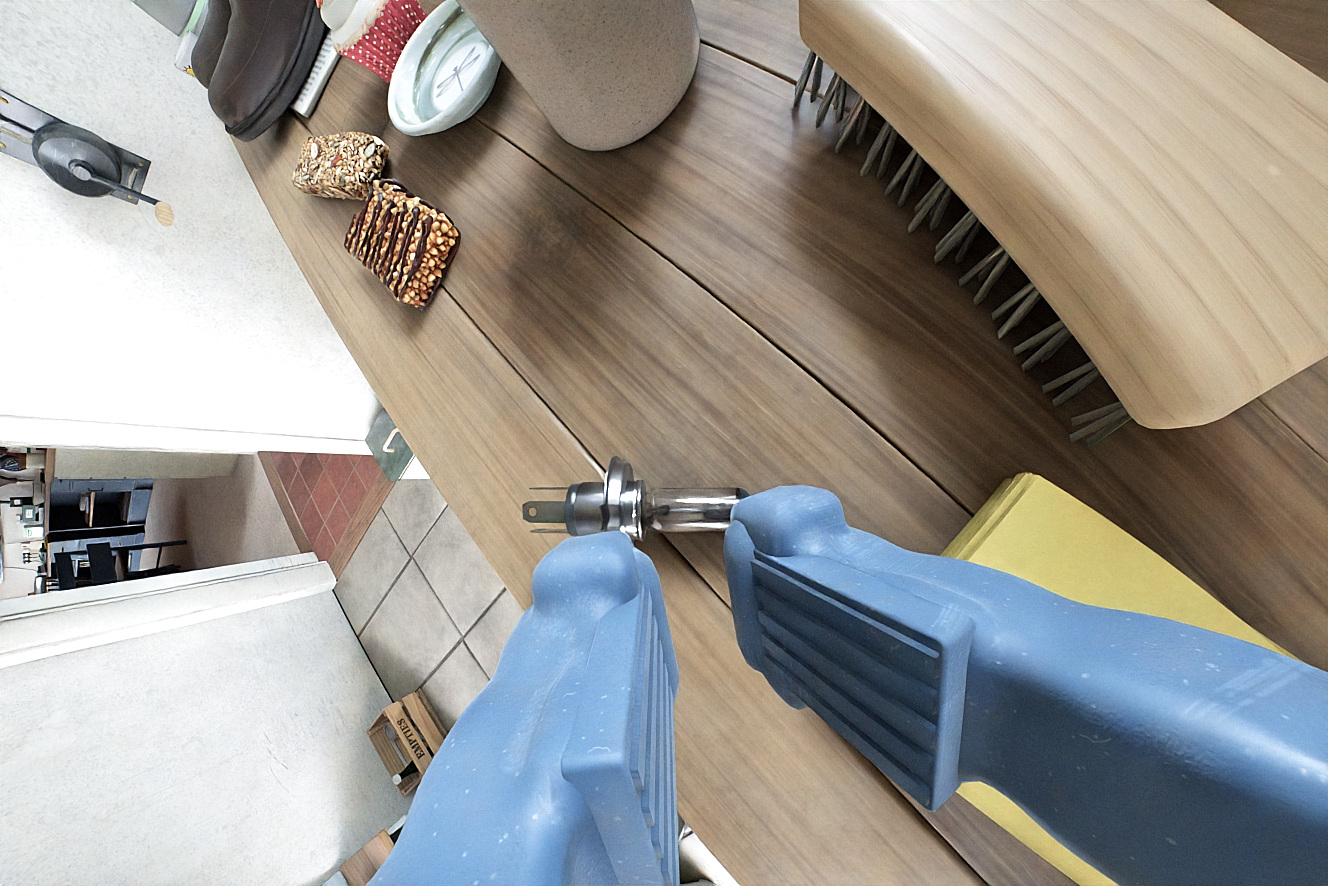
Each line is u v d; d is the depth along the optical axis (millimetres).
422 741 1409
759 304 143
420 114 205
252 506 2122
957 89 79
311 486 1834
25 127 371
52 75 364
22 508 2370
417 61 202
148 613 1105
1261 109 56
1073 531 90
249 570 1531
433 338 210
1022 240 84
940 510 121
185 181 552
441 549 1457
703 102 151
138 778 848
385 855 939
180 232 596
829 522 57
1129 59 64
